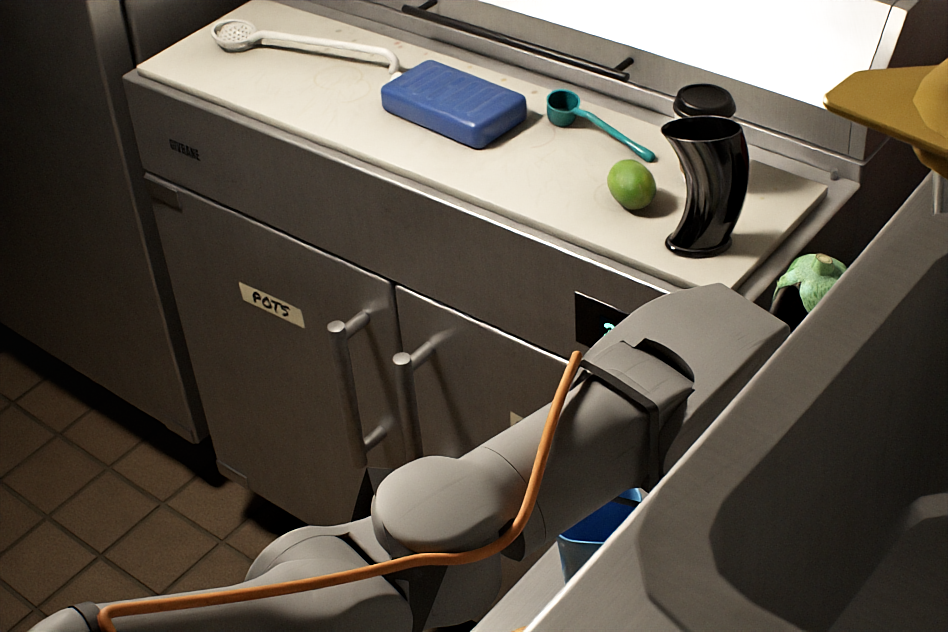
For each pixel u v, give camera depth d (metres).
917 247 0.369
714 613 0.280
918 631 0.388
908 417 0.393
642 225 1.453
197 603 0.622
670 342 0.805
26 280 2.417
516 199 1.502
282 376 1.974
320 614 0.665
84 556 2.344
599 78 1.681
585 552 1.012
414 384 1.688
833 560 0.383
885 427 0.378
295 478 2.126
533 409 1.638
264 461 2.161
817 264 1.147
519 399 1.645
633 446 0.768
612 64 1.660
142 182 2.005
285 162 1.678
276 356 1.953
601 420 0.765
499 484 0.732
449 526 0.704
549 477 0.742
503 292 1.552
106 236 2.120
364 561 0.713
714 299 0.832
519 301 1.543
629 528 0.432
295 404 1.995
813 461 0.341
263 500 2.427
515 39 1.682
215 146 1.756
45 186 2.164
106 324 2.295
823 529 0.366
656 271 1.400
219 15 2.002
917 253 0.367
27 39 1.948
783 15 1.531
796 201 1.472
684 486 0.308
